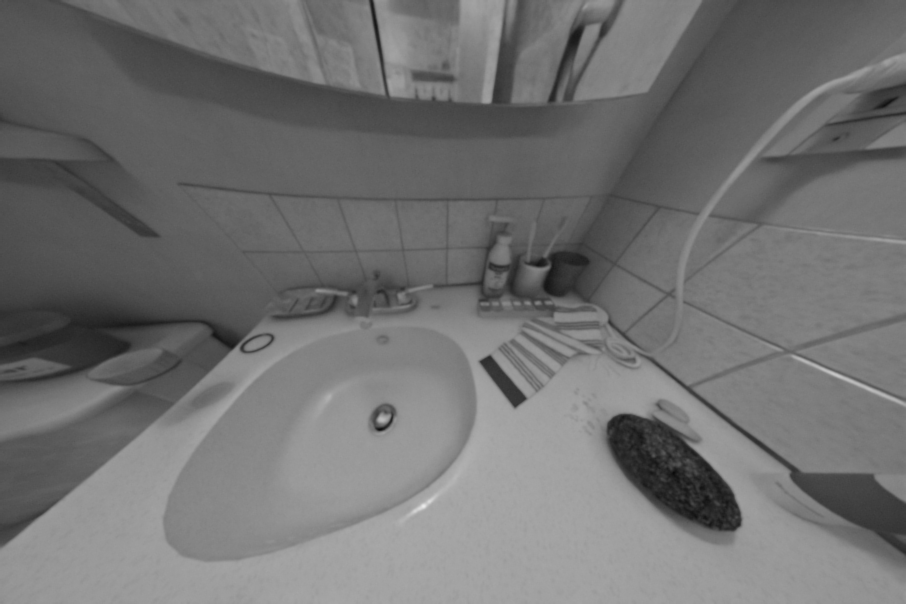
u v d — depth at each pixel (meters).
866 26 0.253
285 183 0.354
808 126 0.260
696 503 0.217
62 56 0.287
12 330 0.381
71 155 0.309
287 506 0.312
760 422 0.289
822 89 0.216
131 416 0.423
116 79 0.293
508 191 0.404
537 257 0.485
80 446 0.433
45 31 0.280
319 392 0.427
